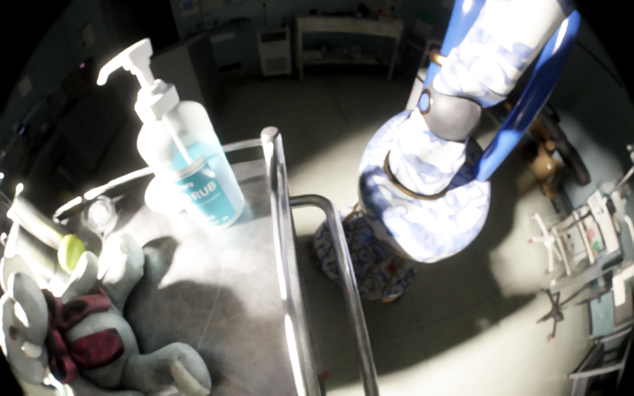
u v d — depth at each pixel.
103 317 0.120
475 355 0.846
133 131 1.756
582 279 0.973
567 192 1.348
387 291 0.779
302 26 1.432
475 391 0.735
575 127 0.924
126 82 1.520
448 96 0.222
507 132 0.280
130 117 1.962
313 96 1.873
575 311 0.833
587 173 0.810
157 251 0.218
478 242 1.178
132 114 2.000
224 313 0.192
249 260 0.219
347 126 1.639
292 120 1.662
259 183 0.267
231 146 0.240
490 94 0.170
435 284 1.055
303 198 0.306
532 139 1.767
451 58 0.172
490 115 2.112
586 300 0.500
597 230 0.672
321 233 0.896
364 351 0.213
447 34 0.256
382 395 0.788
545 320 0.792
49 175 0.780
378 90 2.012
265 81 2.071
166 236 0.228
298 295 0.205
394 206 0.376
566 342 0.718
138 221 0.237
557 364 0.649
